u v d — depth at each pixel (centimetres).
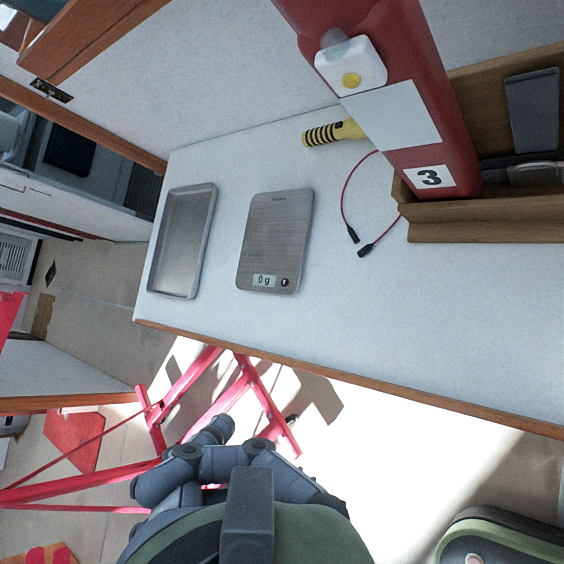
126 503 227.0
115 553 223.8
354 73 26.5
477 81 35.5
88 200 187.7
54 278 377.5
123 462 237.6
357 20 24.0
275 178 79.3
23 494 137.6
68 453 159.1
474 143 46.2
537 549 85.6
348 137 66.8
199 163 98.6
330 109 73.6
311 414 159.6
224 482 16.7
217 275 84.5
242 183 85.8
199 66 68.8
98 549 235.7
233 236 83.8
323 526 11.7
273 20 54.9
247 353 71.0
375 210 62.6
